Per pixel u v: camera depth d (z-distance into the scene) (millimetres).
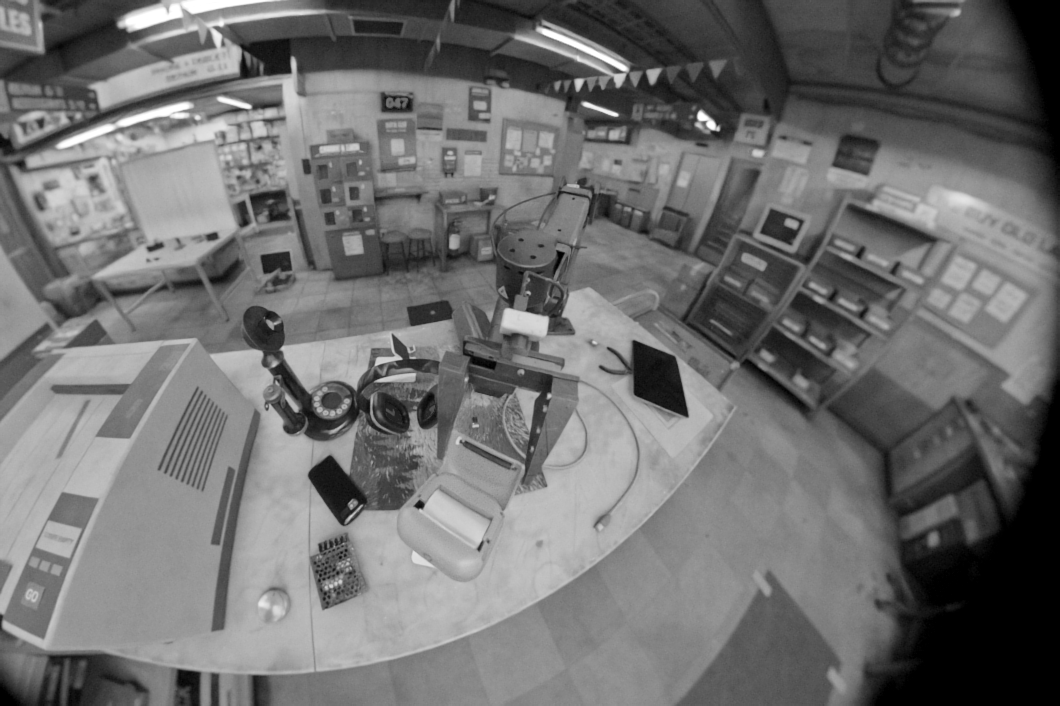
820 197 832
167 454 149
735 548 393
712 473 733
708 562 399
